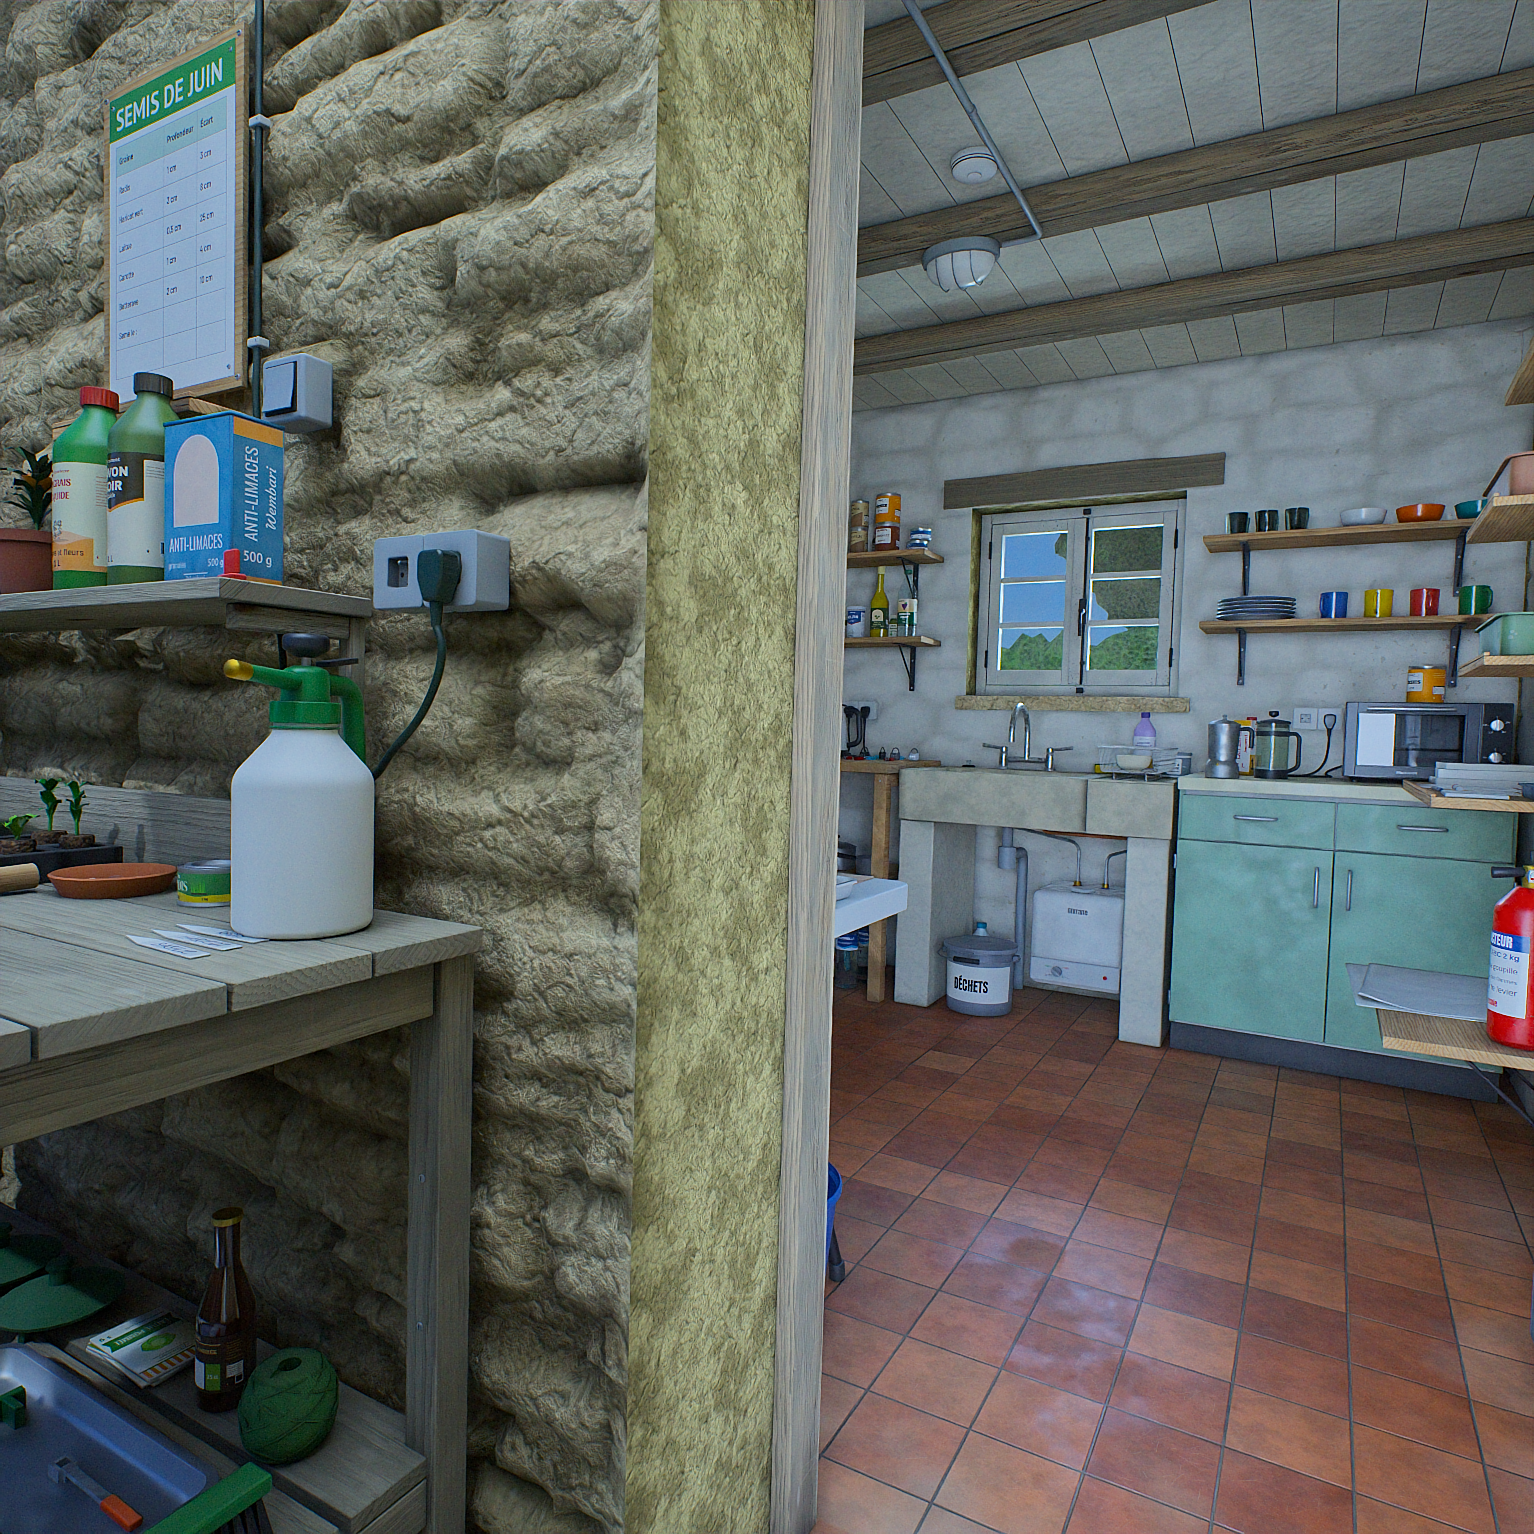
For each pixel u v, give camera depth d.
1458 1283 1.868
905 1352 1.615
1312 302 3.067
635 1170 0.934
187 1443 1.003
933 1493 1.318
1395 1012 2.061
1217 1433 1.446
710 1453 1.079
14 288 1.515
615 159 0.928
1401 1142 2.518
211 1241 1.288
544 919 1.000
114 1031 0.686
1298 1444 1.429
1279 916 3.006
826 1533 1.249
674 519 0.941
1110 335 3.364
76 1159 1.454
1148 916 3.228
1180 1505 1.309
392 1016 0.928
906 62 1.877
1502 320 3.163
